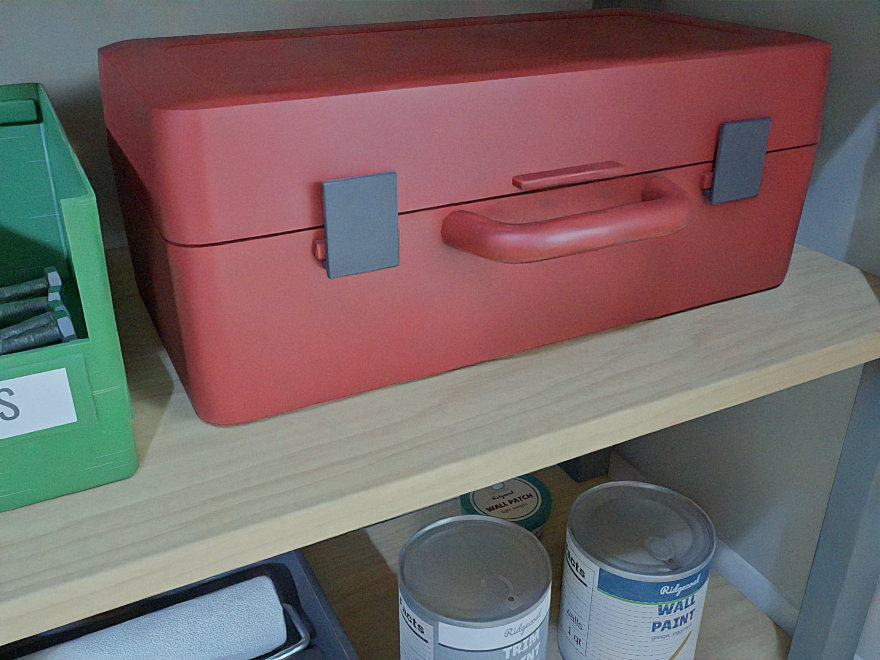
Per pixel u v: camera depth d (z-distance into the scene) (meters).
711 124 0.446
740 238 0.493
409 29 0.513
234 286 0.358
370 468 0.365
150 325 0.486
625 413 0.406
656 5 0.677
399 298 0.400
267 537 0.336
